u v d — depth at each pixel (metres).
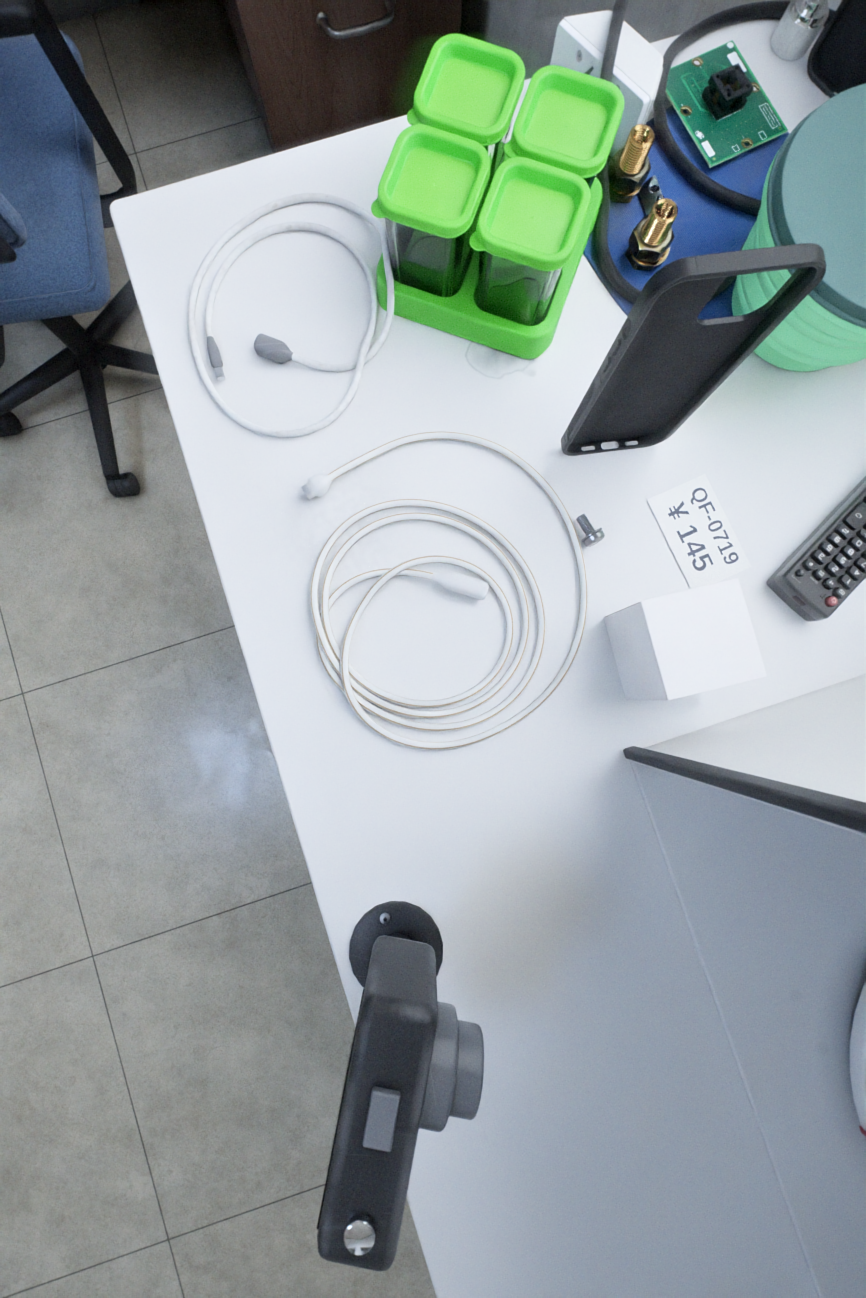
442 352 0.389
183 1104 1.050
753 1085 0.344
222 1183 1.039
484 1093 0.348
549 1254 0.341
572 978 0.354
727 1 0.529
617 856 0.361
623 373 0.298
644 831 0.362
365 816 0.362
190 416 0.384
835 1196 0.339
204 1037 1.061
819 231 0.302
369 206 0.398
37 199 0.706
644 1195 0.344
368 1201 0.202
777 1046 0.346
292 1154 1.044
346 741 0.366
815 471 0.383
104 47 1.232
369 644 0.371
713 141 0.395
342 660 0.358
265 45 0.889
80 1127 1.046
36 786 1.098
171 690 1.115
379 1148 0.198
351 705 0.358
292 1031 1.062
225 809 1.096
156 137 1.215
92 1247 1.029
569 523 0.373
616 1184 0.344
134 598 1.130
